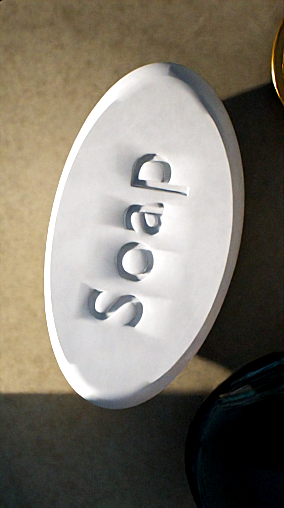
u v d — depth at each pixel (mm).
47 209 242
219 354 239
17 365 257
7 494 269
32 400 258
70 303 218
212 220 205
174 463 251
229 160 198
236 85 219
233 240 206
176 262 210
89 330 217
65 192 213
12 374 258
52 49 230
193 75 193
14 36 232
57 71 231
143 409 249
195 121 196
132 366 214
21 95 235
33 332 252
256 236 228
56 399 256
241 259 230
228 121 197
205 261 208
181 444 249
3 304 253
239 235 207
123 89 197
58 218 216
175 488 253
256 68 217
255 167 223
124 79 198
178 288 211
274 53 211
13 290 251
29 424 261
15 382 258
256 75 217
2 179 243
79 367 217
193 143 199
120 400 215
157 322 213
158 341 213
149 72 194
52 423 258
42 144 237
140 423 250
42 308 250
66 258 217
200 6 217
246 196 226
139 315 215
